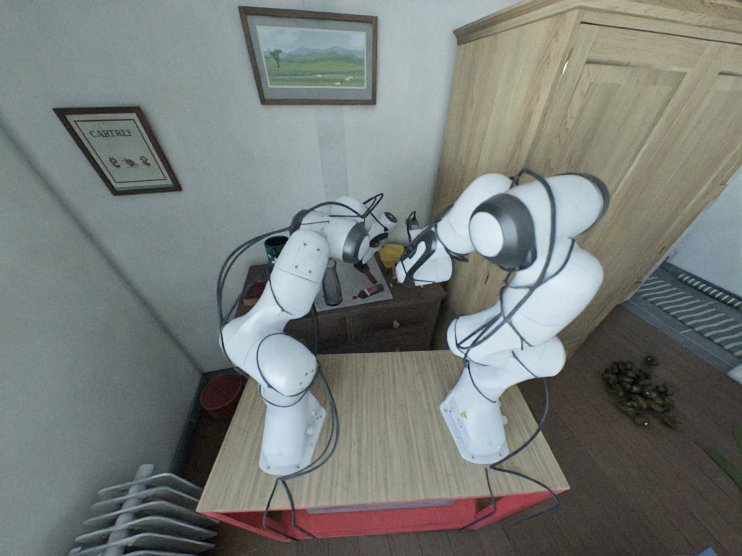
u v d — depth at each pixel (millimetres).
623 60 613
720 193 1712
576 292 324
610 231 1033
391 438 691
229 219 1126
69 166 867
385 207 1293
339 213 639
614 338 2110
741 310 2383
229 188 1048
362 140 1068
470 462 645
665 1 539
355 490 597
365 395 791
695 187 1004
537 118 658
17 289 748
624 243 1117
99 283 1032
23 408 718
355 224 601
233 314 1464
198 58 790
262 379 470
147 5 697
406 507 1106
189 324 1426
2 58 682
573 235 347
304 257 498
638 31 580
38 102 754
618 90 660
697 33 616
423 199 1322
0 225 727
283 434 617
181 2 710
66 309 884
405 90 995
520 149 728
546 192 316
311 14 774
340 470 630
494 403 645
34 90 736
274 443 613
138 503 815
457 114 1003
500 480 614
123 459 1015
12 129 773
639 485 1294
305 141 1015
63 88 750
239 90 865
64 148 835
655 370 1858
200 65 801
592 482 1306
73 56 717
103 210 976
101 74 755
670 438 1477
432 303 1151
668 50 626
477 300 1086
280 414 616
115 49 731
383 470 630
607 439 1475
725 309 2412
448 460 649
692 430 1512
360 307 1034
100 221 996
